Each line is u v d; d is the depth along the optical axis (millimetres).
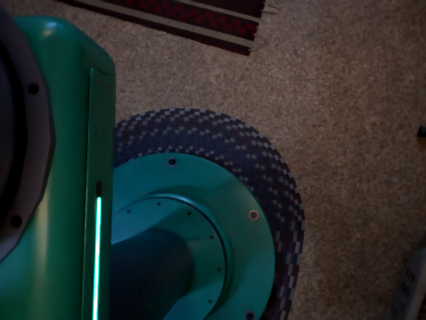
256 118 1062
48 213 204
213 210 1013
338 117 1036
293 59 1057
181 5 1097
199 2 1092
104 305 255
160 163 1035
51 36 208
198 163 1023
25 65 204
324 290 1021
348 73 1038
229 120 1066
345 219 1022
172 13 1100
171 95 1094
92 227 232
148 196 981
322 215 1030
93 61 233
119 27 1122
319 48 1050
